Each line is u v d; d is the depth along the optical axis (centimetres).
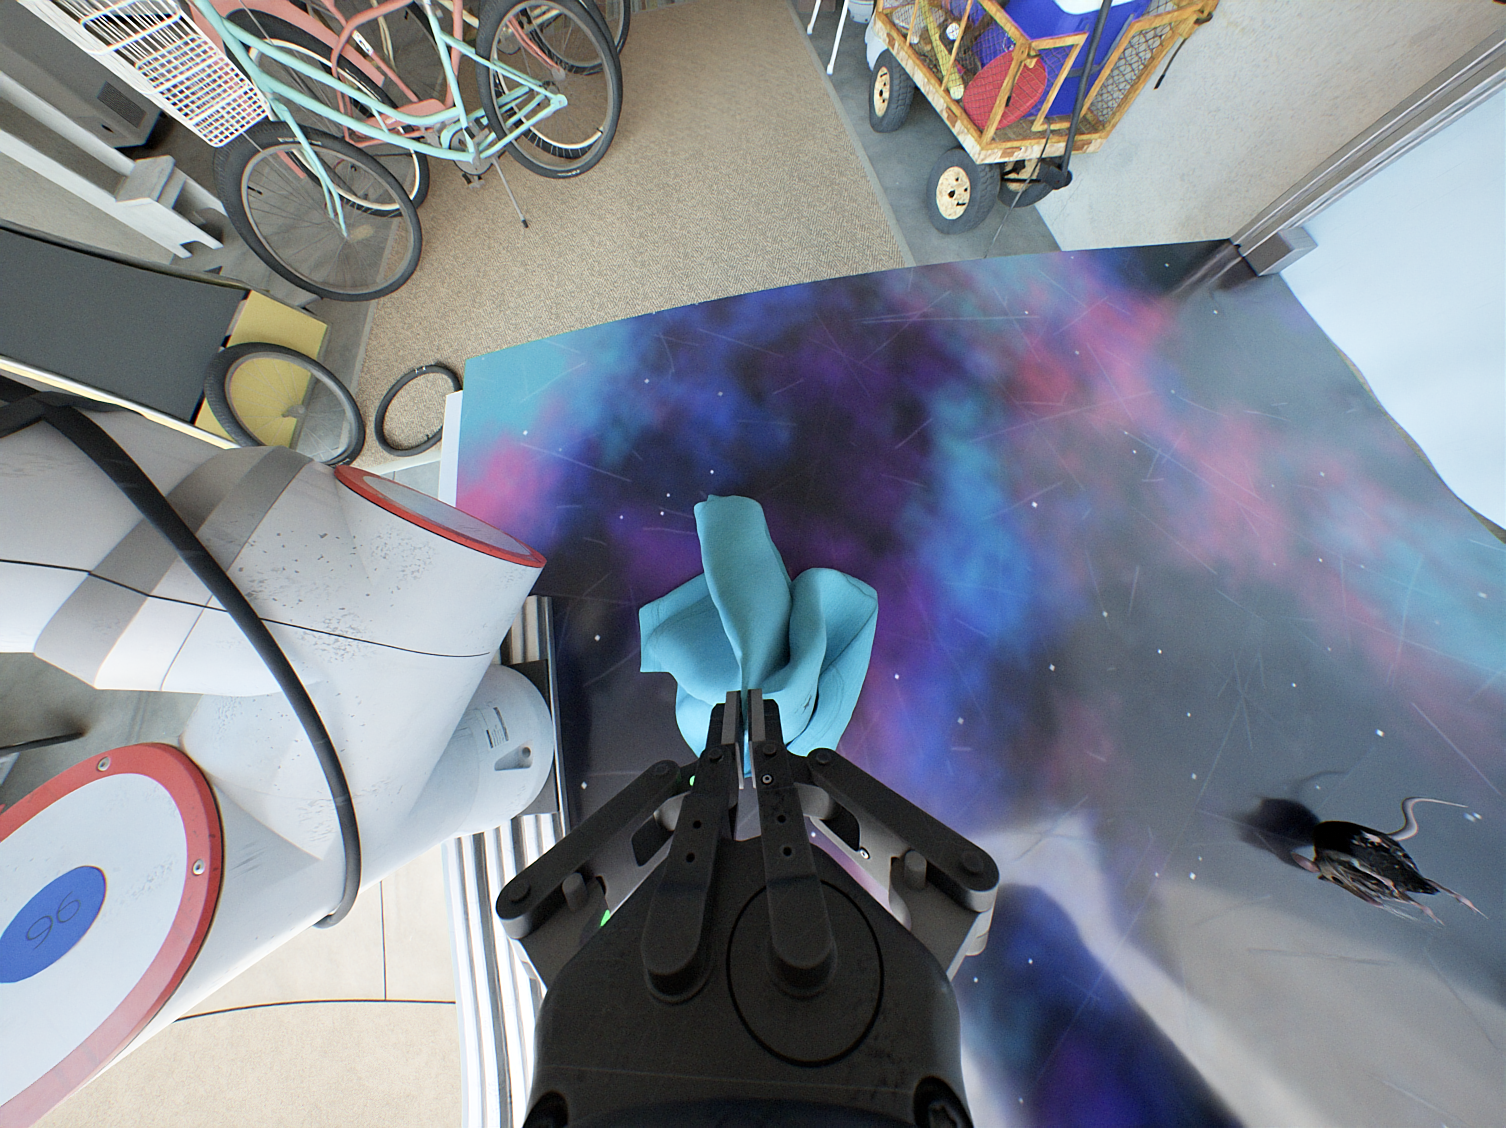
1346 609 31.1
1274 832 27.5
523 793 27.7
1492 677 29.0
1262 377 37.6
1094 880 28.2
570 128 178.7
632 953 6.5
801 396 40.9
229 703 12.3
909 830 8.5
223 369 92.6
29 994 10.3
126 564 9.0
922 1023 5.0
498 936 28.0
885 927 6.6
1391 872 23.7
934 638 34.1
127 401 79.2
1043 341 40.5
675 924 6.4
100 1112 92.4
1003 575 34.9
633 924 7.1
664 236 151.1
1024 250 137.7
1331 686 29.7
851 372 41.2
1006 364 40.1
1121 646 32.5
